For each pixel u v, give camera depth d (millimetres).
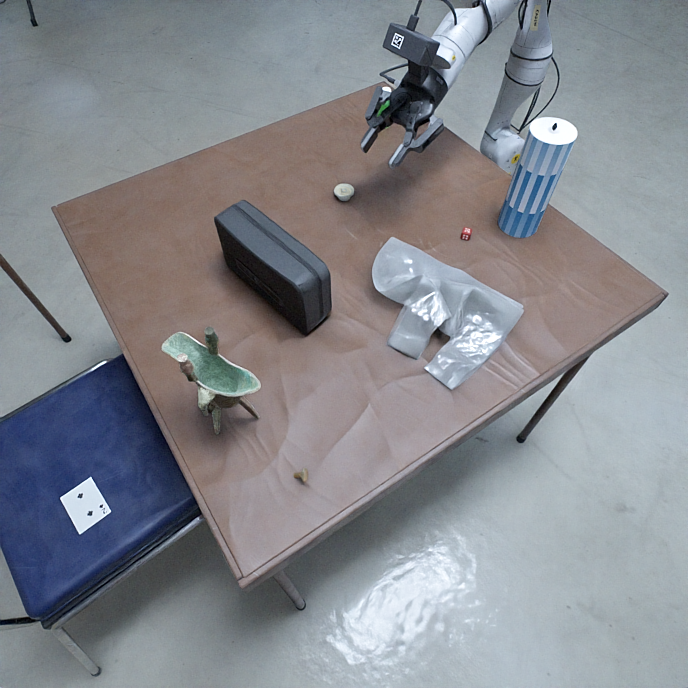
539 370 789
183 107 2483
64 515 924
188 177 1062
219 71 2671
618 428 1504
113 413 1040
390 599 1252
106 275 909
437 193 1026
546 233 959
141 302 873
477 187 1036
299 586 1270
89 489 950
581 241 946
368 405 757
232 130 2371
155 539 933
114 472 969
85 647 1200
